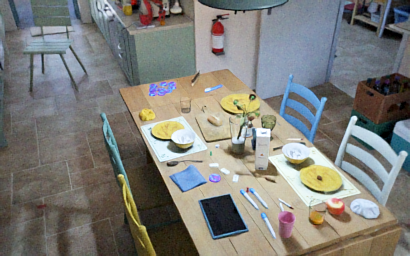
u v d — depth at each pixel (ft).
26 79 15.854
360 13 20.516
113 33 15.616
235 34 12.953
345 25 20.374
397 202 9.839
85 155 11.615
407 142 10.534
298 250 5.553
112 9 13.571
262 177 6.833
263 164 6.922
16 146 12.067
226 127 8.069
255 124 8.253
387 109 10.921
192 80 9.679
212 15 12.314
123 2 13.761
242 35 13.072
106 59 17.462
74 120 13.242
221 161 7.223
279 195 6.457
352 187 6.584
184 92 9.519
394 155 6.707
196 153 7.441
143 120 8.430
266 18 12.556
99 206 9.844
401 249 8.693
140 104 9.058
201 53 12.826
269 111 8.685
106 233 9.123
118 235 9.062
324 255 5.646
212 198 6.371
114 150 6.824
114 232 9.139
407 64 11.488
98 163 11.279
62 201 10.036
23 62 17.216
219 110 8.763
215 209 6.166
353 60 16.820
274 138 7.812
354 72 15.866
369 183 7.397
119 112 13.636
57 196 10.193
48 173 10.967
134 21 12.437
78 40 19.384
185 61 12.863
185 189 6.583
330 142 11.934
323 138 12.113
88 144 12.075
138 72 12.493
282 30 13.036
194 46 12.717
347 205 6.266
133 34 11.872
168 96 9.362
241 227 5.856
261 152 6.787
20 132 12.698
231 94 9.378
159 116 8.593
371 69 16.043
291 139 7.748
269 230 5.813
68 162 11.351
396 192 10.128
